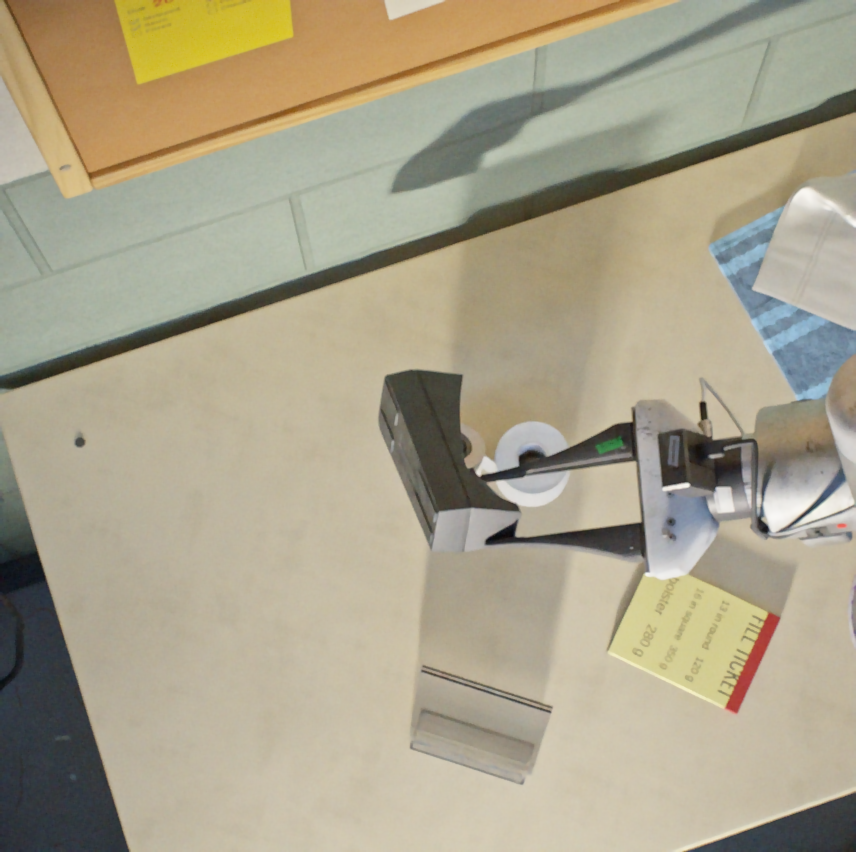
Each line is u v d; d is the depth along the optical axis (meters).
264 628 1.941
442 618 1.941
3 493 2.374
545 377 1.988
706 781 1.908
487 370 1.990
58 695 2.733
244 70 1.511
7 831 2.697
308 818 1.905
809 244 2.005
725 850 2.681
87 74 1.436
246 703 1.927
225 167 1.703
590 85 1.797
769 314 1.994
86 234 1.740
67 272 1.806
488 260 2.012
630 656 1.924
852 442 1.455
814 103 2.031
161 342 2.000
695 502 1.673
